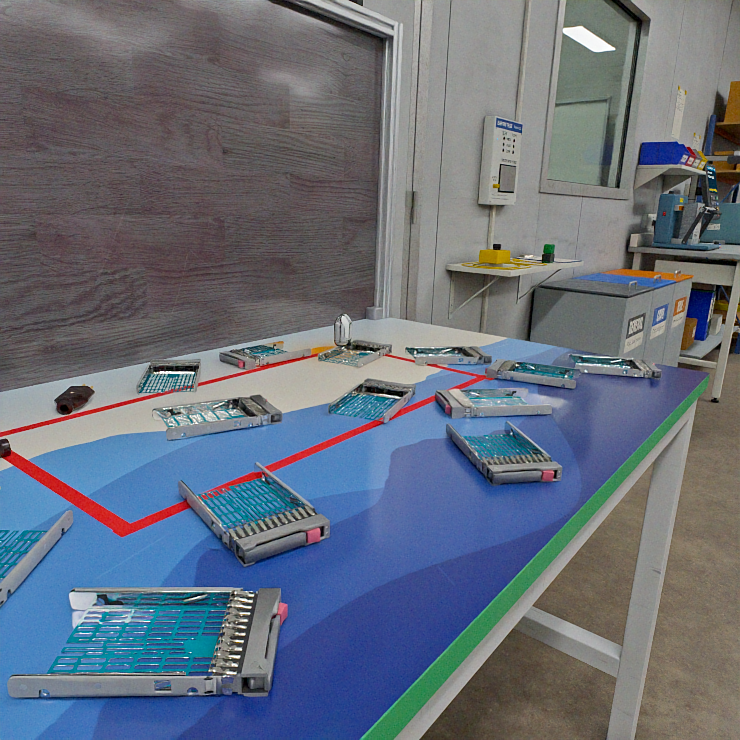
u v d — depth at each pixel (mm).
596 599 1700
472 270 2057
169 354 991
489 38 2058
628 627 1142
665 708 1334
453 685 410
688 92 4084
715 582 1799
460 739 1238
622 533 2055
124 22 833
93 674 315
